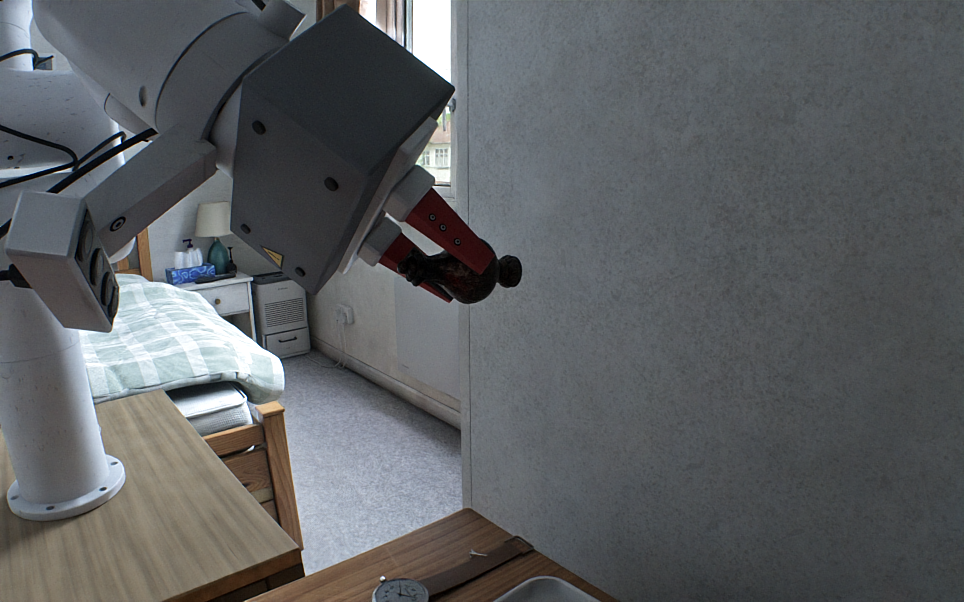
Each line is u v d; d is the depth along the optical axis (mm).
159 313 1910
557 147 494
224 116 235
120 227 219
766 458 395
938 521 304
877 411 329
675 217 421
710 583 446
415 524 1851
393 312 2814
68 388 472
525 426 590
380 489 2055
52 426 459
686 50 385
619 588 527
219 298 2936
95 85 312
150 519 480
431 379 2494
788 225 356
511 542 456
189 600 396
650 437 473
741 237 383
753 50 348
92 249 197
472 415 655
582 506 547
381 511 1919
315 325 3560
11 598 355
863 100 303
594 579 551
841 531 356
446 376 2404
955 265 281
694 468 444
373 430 2518
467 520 486
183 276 2867
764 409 391
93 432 506
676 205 418
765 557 404
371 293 2947
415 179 251
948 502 298
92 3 215
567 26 459
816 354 356
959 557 294
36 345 440
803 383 366
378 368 3029
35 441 452
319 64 212
